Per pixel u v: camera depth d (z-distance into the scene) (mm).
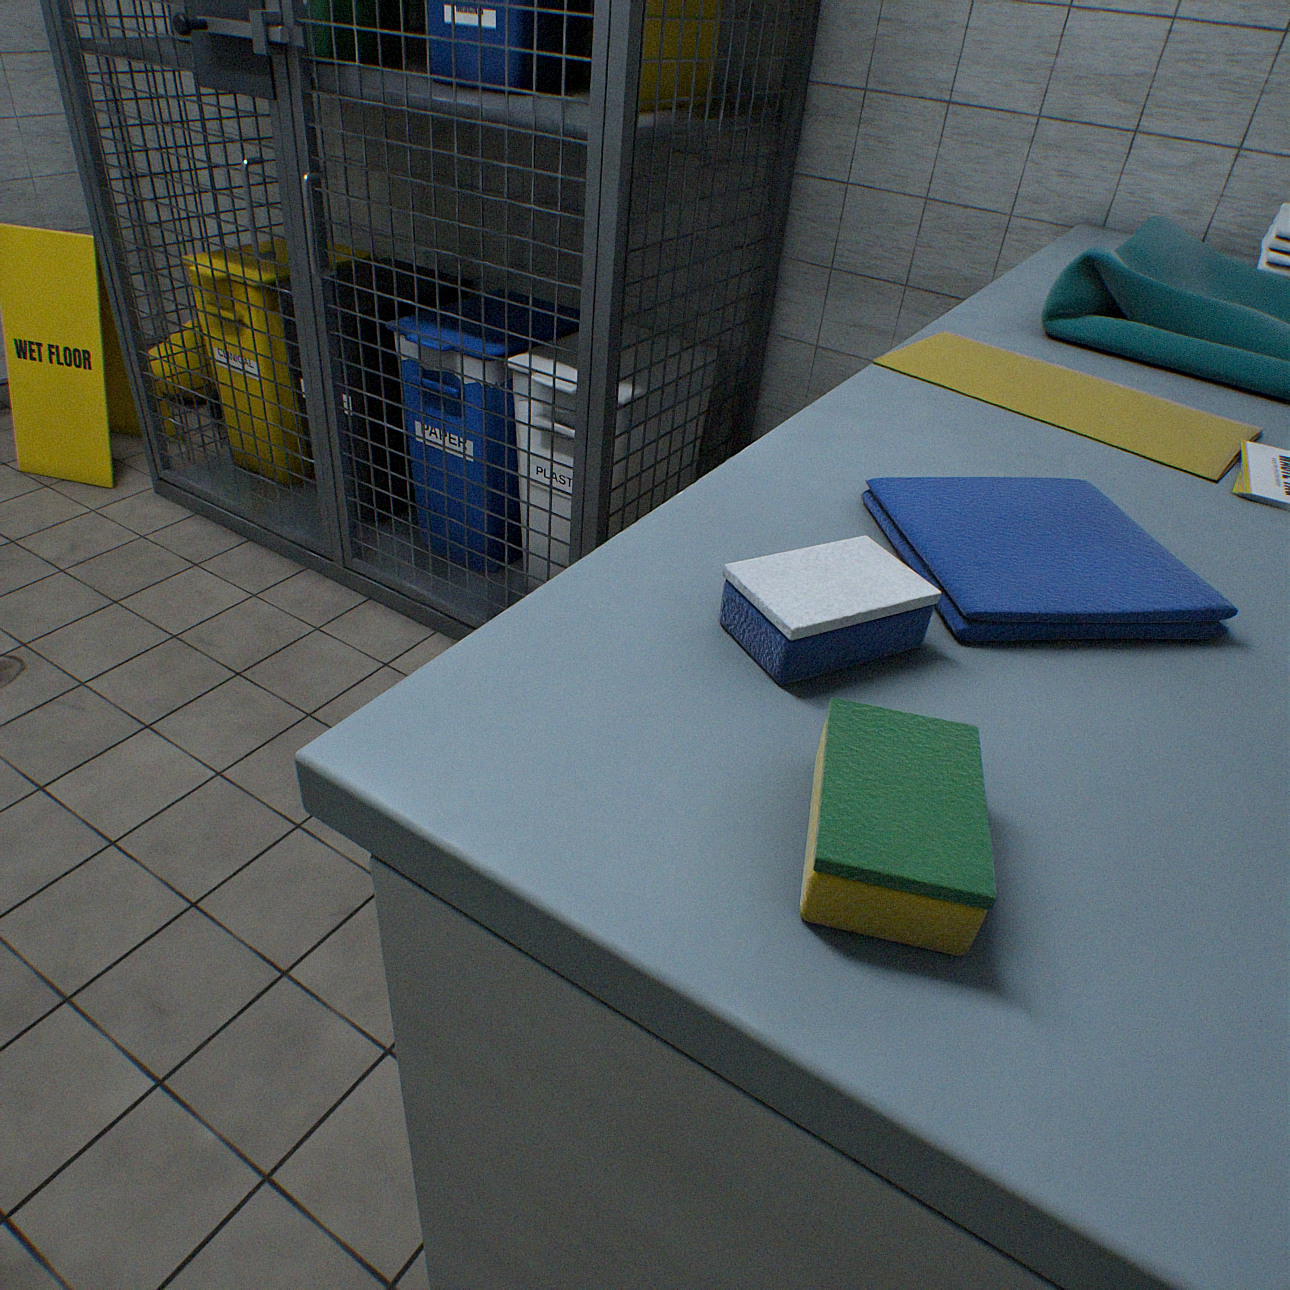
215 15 1532
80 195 2669
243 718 1726
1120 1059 297
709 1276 396
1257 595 552
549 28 1533
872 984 313
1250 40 1298
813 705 433
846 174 1681
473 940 369
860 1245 319
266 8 1477
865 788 340
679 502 587
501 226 2139
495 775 379
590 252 1365
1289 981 327
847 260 1752
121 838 1477
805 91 1646
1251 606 541
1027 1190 262
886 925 322
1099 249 901
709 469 2140
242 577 2102
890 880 309
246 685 1803
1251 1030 310
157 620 1947
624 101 1229
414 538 2203
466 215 2178
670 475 1933
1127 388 832
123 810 1524
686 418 1765
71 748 1627
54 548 2136
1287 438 775
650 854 352
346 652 1912
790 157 1695
